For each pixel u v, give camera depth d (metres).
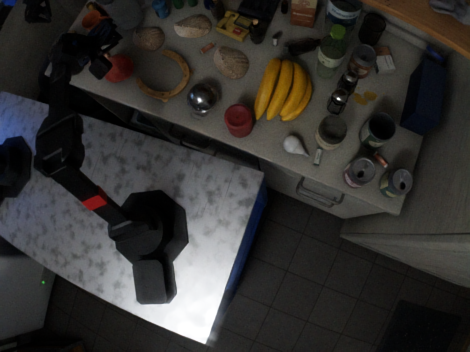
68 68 0.691
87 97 1.944
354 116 0.960
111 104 1.616
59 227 0.984
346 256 1.774
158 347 1.796
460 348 1.610
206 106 0.952
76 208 0.986
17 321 1.492
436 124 0.818
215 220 0.944
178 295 0.927
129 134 0.999
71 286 1.886
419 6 0.605
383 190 0.886
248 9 1.004
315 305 1.756
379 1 0.613
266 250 1.817
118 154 0.994
